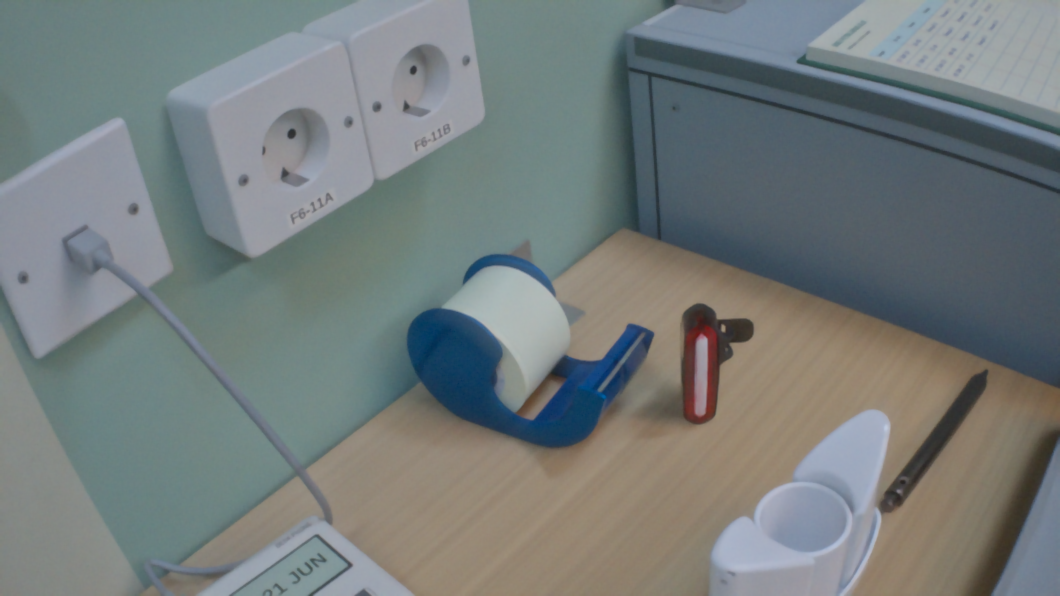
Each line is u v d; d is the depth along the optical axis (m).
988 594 0.417
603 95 0.684
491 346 0.528
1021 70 0.532
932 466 0.497
